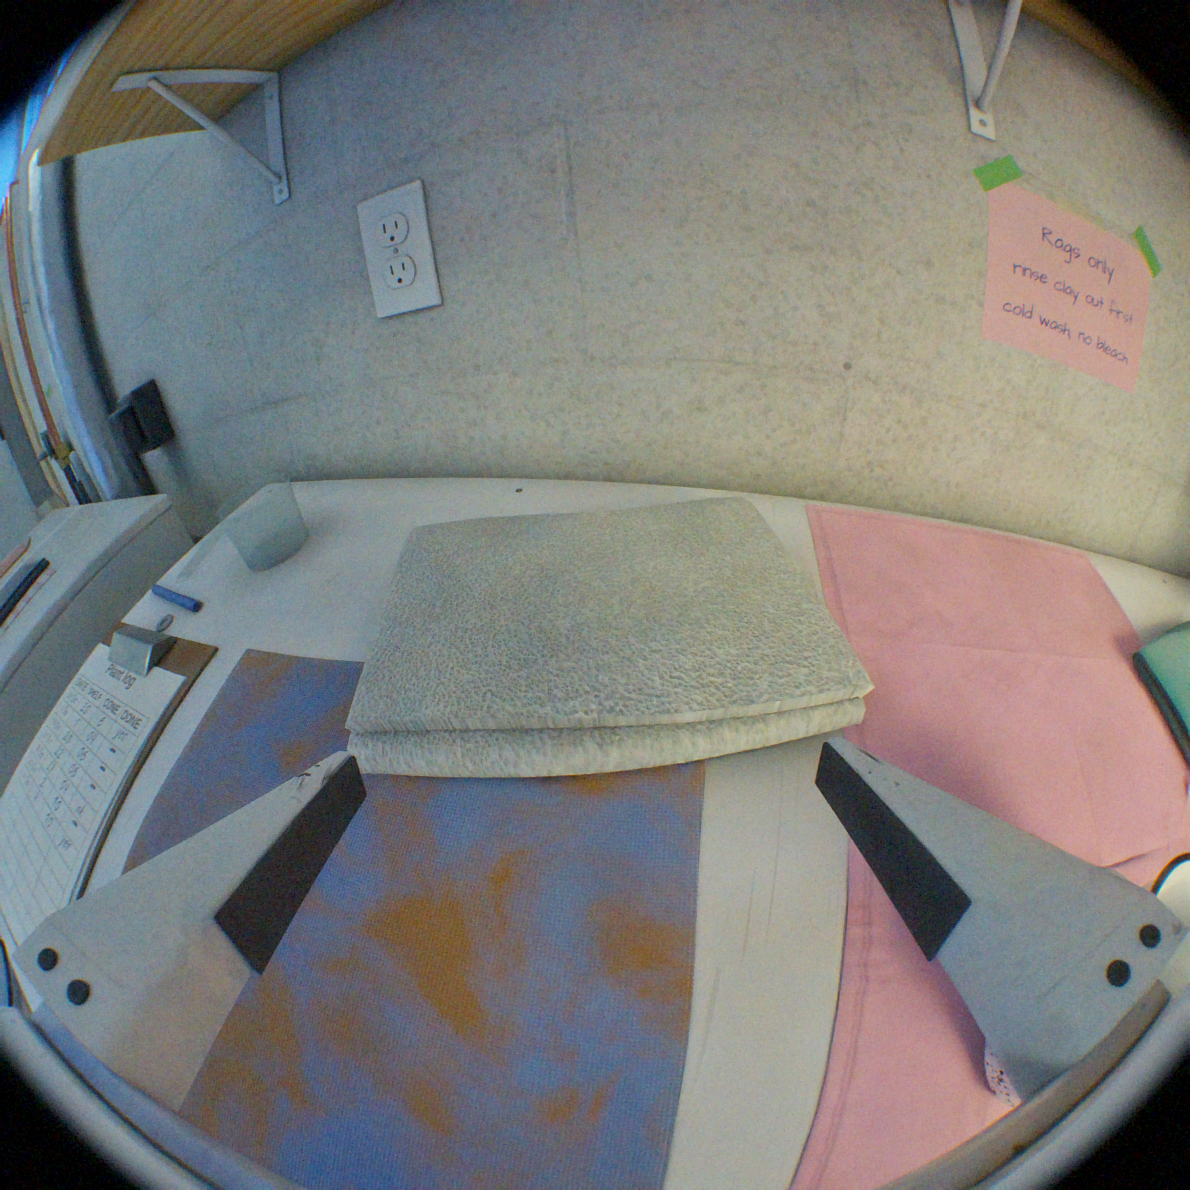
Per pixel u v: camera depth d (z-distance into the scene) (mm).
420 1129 66
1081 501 246
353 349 353
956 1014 75
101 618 335
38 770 146
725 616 196
